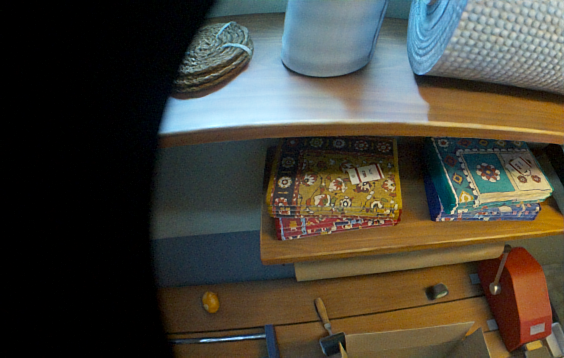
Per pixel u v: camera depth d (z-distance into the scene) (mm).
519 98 530
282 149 511
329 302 1036
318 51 316
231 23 278
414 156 785
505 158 787
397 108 388
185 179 482
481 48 361
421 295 1244
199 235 624
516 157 808
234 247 745
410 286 1241
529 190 764
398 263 853
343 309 1052
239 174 585
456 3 319
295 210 487
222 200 603
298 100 315
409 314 1176
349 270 776
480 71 408
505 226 802
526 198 783
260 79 298
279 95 304
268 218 512
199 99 233
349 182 556
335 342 934
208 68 232
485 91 497
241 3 316
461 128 432
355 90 369
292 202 474
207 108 237
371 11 323
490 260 1323
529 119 507
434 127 410
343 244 577
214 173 533
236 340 727
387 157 634
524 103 528
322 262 717
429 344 938
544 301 1271
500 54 380
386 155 635
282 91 309
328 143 575
